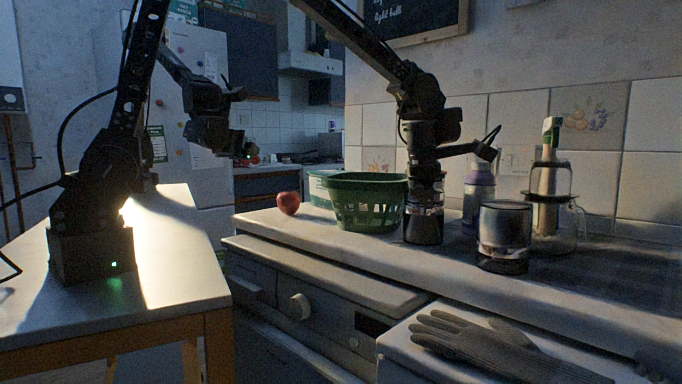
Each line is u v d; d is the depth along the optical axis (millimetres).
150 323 419
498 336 479
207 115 834
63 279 481
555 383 395
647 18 782
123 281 495
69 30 2248
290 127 3532
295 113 3558
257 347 865
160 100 2002
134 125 519
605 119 844
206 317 442
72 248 478
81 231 489
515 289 544
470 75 1057
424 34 1127
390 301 616
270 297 855
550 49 911
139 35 507
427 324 522
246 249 912
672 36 758
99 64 2245
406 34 1178
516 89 975
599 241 787
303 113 3631
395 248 744
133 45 505
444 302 612
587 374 401
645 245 759
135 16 1896
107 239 507
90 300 438
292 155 3188
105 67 2166
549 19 905
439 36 1093
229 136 901
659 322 450
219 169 2318
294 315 751
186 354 1531
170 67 924
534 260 668
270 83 2948
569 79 890
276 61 2968
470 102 1059
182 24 2067
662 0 763
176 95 2082
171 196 1200
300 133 3629
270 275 848
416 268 641
